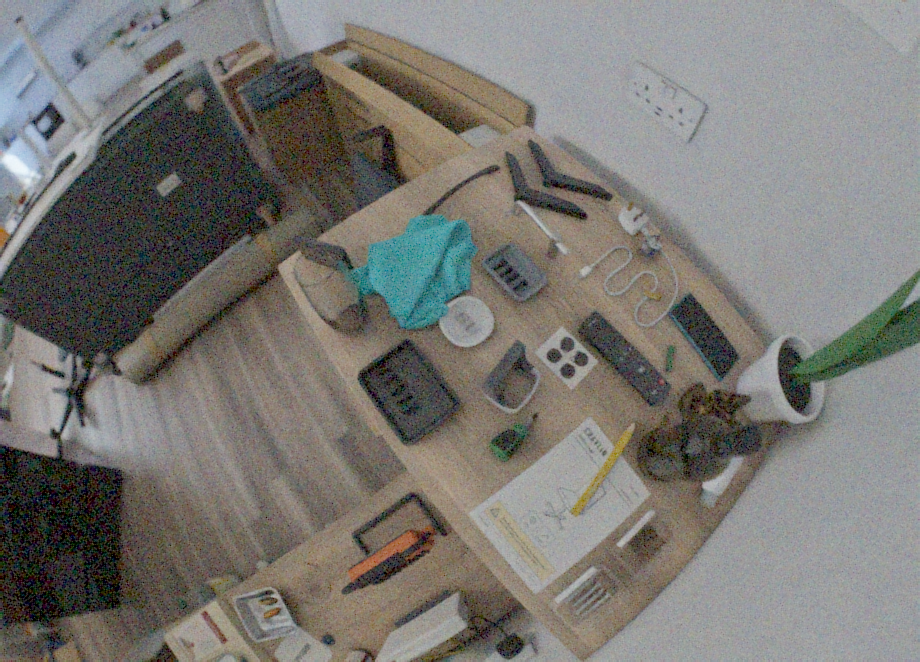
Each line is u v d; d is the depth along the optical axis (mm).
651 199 631
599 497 425
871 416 235
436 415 471
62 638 589
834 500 218
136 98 2730
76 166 625
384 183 1137
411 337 514
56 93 2179
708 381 479
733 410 381
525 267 551
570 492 430
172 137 883
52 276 767
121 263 1050
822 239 343
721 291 605
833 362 281
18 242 541
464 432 464
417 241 547
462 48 737
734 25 255
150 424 1185
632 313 523
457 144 769
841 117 210
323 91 1337
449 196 589
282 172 1666
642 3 338
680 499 416
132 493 1058
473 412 473
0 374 1256
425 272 529
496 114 800
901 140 141
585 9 422
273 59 1544
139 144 792
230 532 1039
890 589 76
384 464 1154
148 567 934
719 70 330
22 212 612
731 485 416
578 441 455
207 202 1219
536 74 636
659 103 457
